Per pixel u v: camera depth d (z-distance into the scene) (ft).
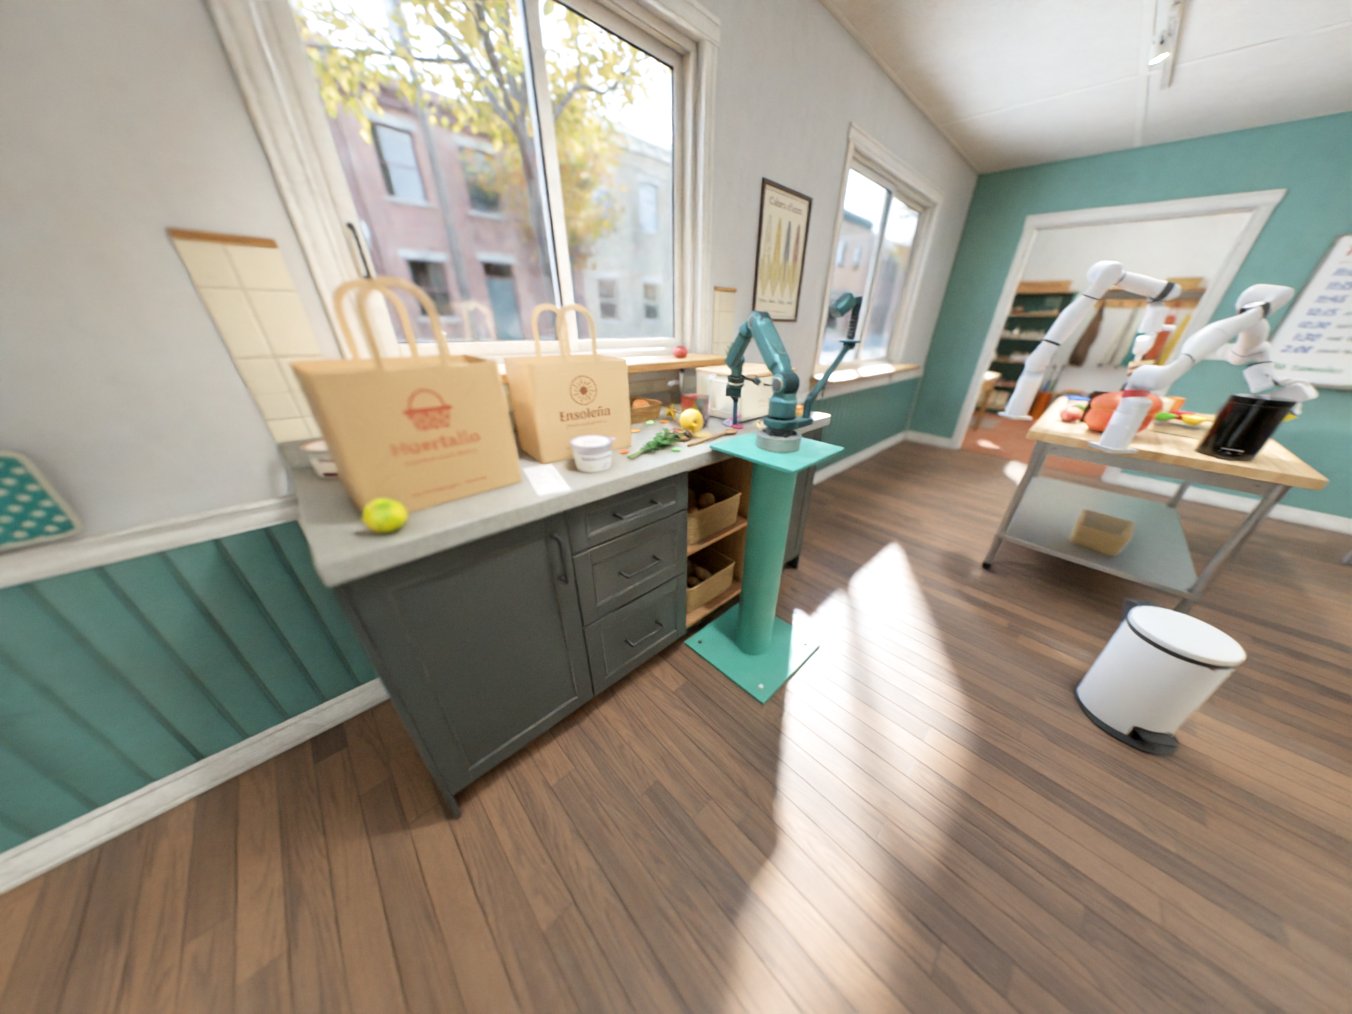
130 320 2.665
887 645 5.802
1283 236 8.957
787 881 3.336
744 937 3.027
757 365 6.081
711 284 6.140
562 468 3.657
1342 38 6.091
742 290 6.664
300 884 3.220
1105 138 9.555
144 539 3.008
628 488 3.634
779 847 3.548
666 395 6.195
